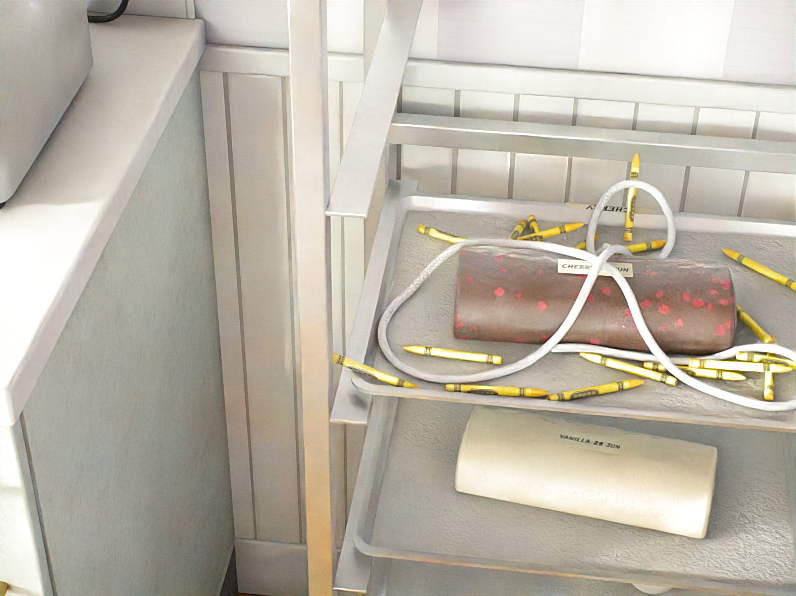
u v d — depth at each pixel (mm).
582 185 1623
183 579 1737
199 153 1631
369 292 1442
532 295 1359
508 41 1537
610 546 1469
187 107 1560
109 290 1333
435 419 1617
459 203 1551
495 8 1516
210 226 1716
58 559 1253
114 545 1424
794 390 1327
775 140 1560
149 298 1473
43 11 1287
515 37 1533
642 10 1497
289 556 2035
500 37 1535
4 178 1234
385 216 1550
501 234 1520
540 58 1544
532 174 1623
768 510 1513
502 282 1367
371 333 1369
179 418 1646
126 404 1423
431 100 1584
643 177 1608
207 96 1616
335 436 1896
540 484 1491
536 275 1372
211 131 1643
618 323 1350
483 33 1535
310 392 1276
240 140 1644
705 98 1534
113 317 1353
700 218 1527
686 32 1505
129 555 1483
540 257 1396
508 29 1528
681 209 1628
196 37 1533
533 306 1355
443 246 1501
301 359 1254
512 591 1708
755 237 1523
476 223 1536
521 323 1357
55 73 1331
